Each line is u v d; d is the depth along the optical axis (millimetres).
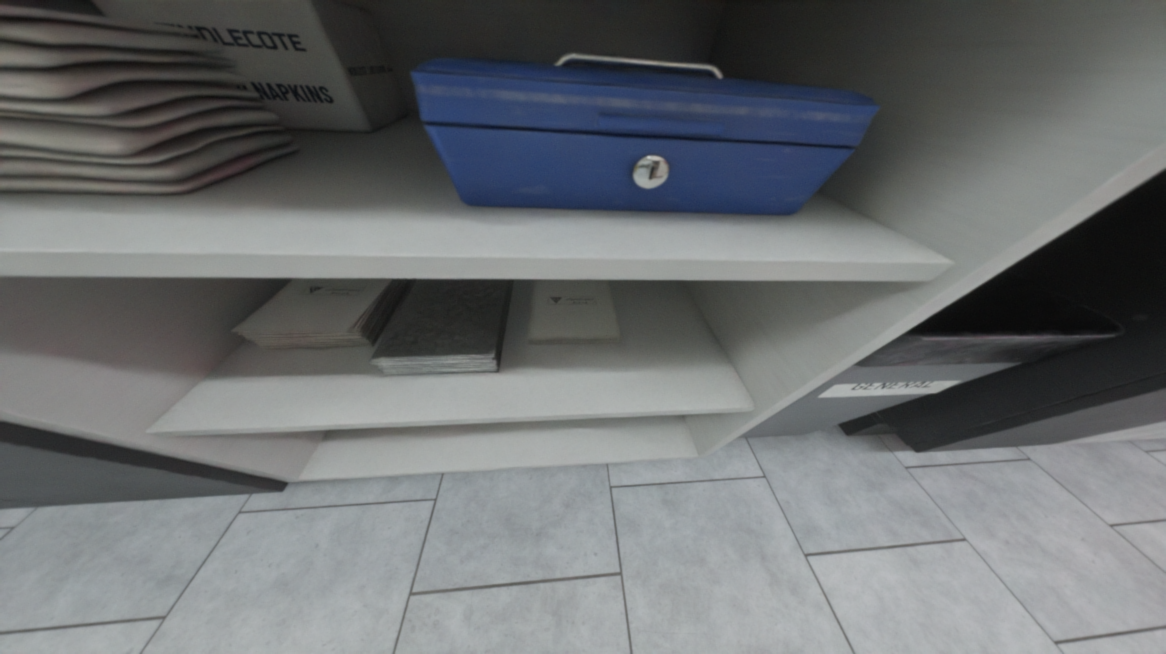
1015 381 470
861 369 378
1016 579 540
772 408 362
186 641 425
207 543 508
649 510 587
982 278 184
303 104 321
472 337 386
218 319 386
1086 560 569
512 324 474
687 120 161
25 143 157
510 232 179
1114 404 397
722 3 432
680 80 157
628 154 178
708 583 509
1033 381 452
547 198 200
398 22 426
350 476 500
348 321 393
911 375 410
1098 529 611
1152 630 499
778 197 211
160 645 421
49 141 157
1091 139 138
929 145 199
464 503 577
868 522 595
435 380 385
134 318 310
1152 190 357
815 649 458
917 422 603
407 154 294
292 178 225
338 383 373
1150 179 358
